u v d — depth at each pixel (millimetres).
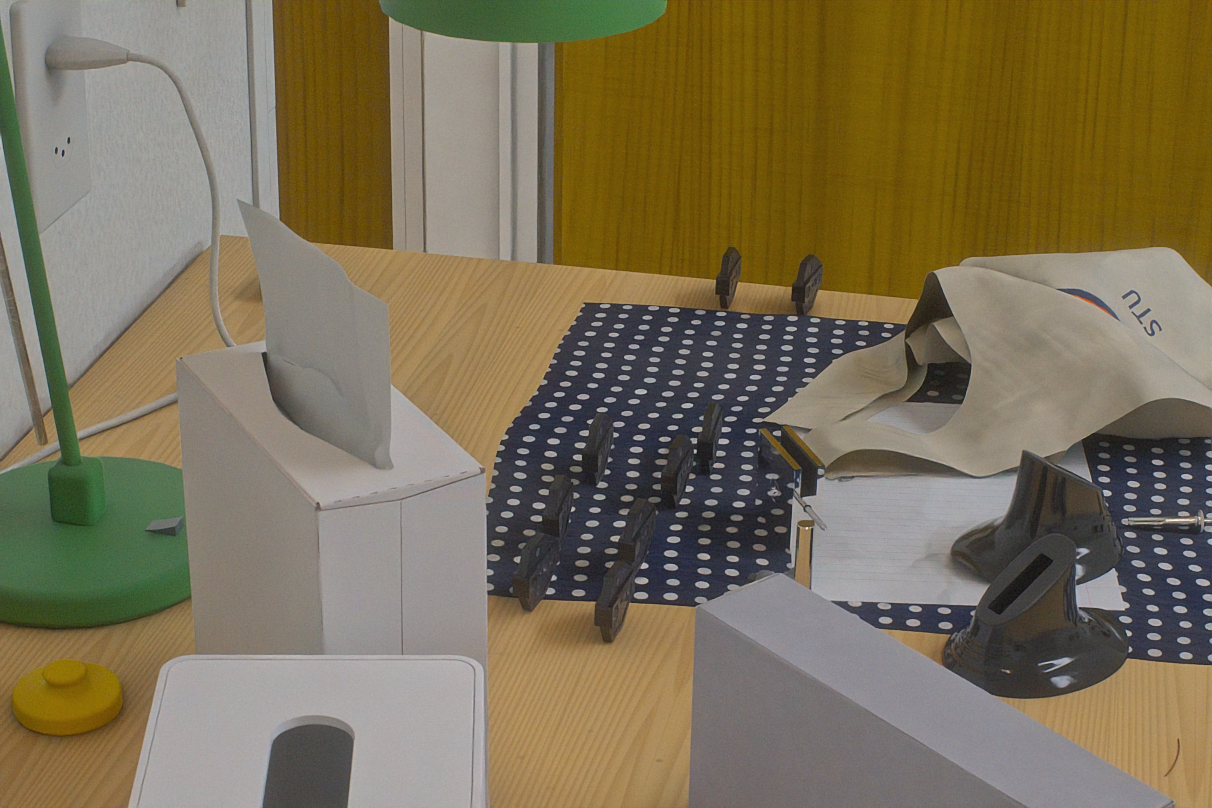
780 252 2766
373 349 1038
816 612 1058
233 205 1839
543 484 1425
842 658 1024
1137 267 1589
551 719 1200
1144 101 2590
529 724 1196
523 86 2768
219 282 1695
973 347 1485
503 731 1190
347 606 1040
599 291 1689
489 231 2852
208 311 1649
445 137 2814
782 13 2649
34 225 1261
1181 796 1144
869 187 2708
